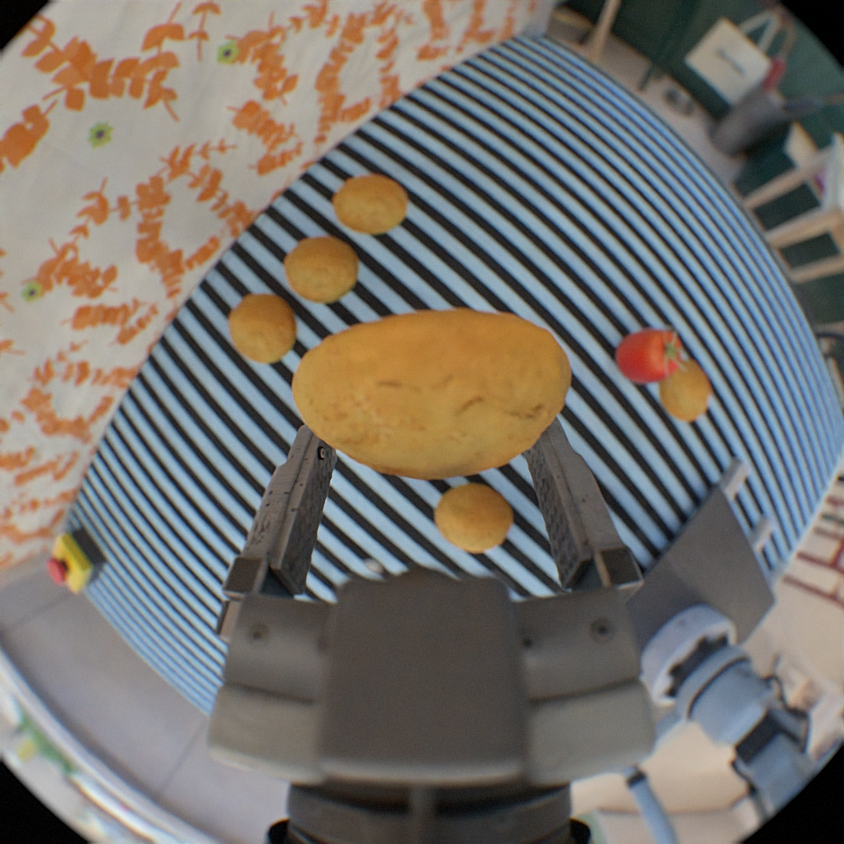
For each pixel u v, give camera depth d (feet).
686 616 0.967
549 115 1.024
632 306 1.051
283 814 1.892
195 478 1.106
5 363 0.492
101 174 0.457
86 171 0.416
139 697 2.109
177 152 0.593
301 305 1.074
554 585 1.095
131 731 1.681
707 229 1.026
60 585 2.300
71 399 0.826
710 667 0.713
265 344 1.008
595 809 3.933
